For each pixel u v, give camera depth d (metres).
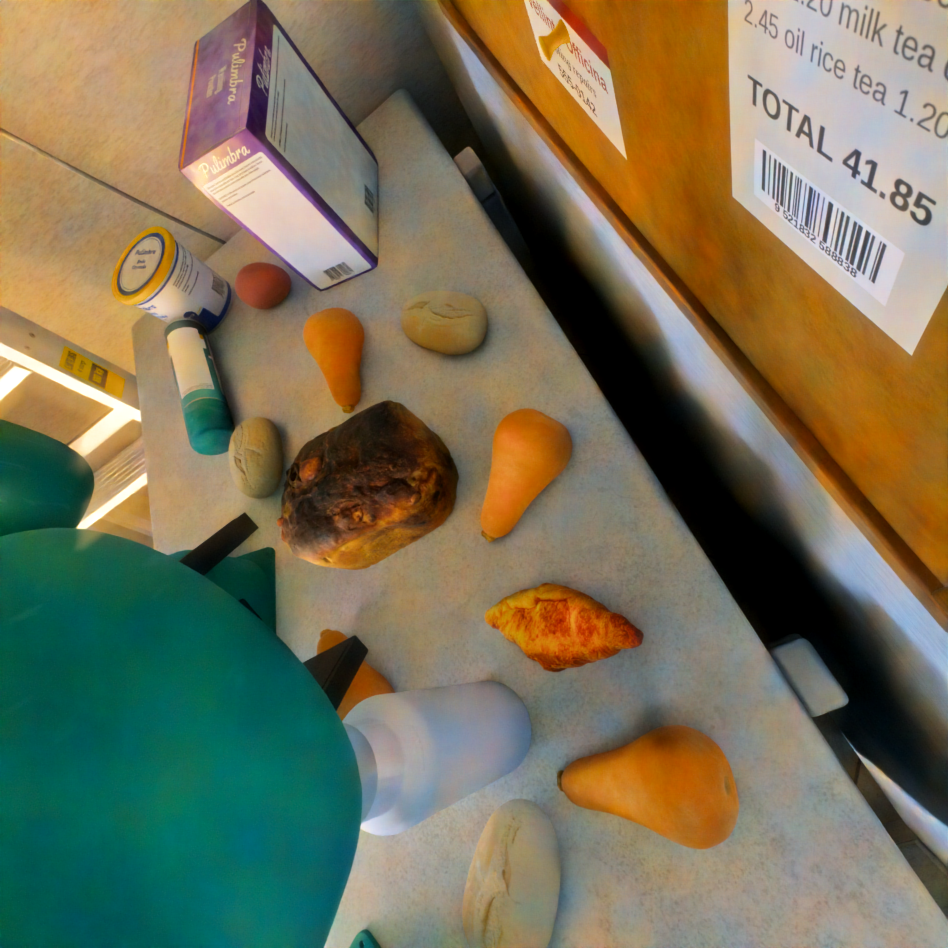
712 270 0.223
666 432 0.836
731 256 0.197
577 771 0.369
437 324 0.529
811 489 0.302
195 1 0.663
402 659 0.489
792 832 0.334
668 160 0.201
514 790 0.413
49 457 0.370
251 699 0.065
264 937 0.057
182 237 0.883
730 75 0.134
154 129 0.750
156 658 0.060
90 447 1.015
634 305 0.480
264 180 0.531
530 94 0.347
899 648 0.325
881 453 0.176
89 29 0.653
